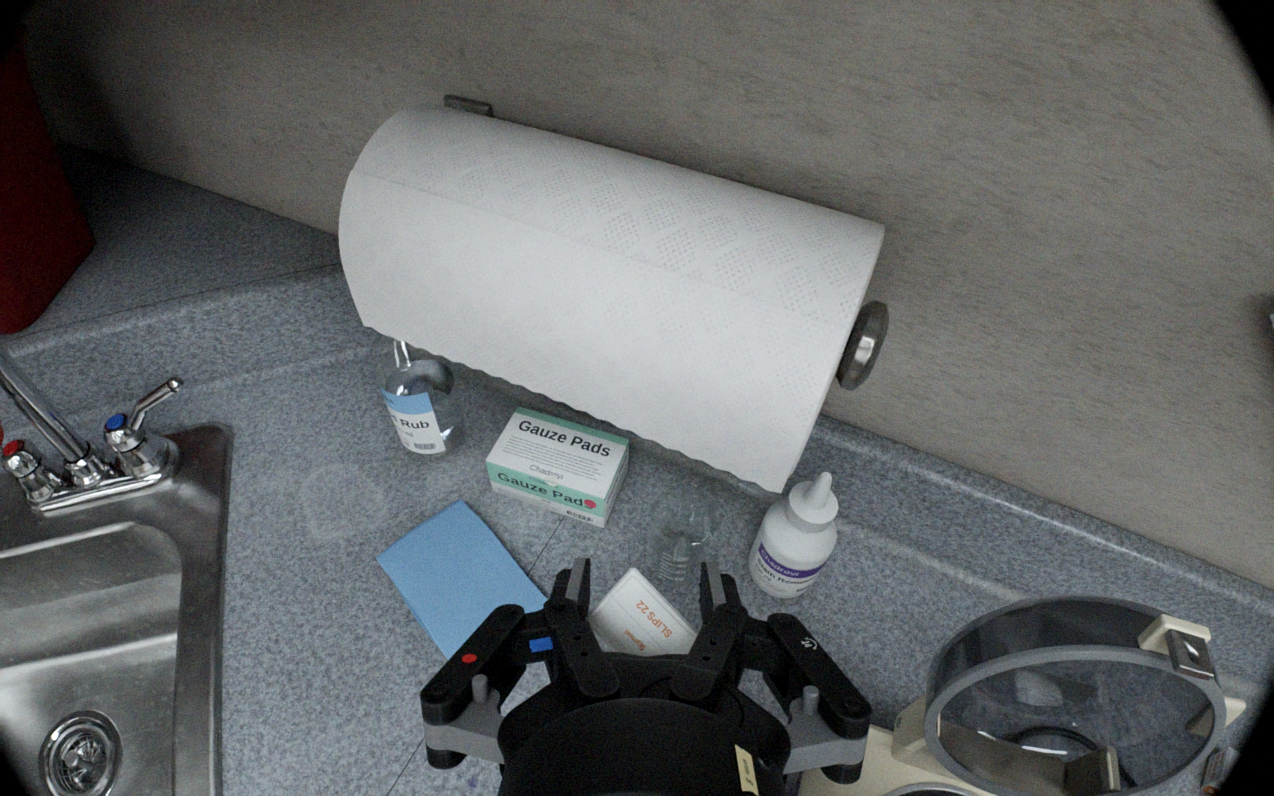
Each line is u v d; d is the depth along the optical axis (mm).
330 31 438
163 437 548
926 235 346
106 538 502
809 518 412
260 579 479
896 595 485
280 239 610
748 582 491
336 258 590
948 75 285
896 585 491
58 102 708
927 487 451
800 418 273
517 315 315
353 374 626
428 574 472
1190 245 278
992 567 476
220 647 439
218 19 479
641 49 348
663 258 285
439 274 325
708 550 508
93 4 537
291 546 499
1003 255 332
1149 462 370
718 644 200
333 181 559
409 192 323
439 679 187
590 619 251
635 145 394
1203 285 286
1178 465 361
